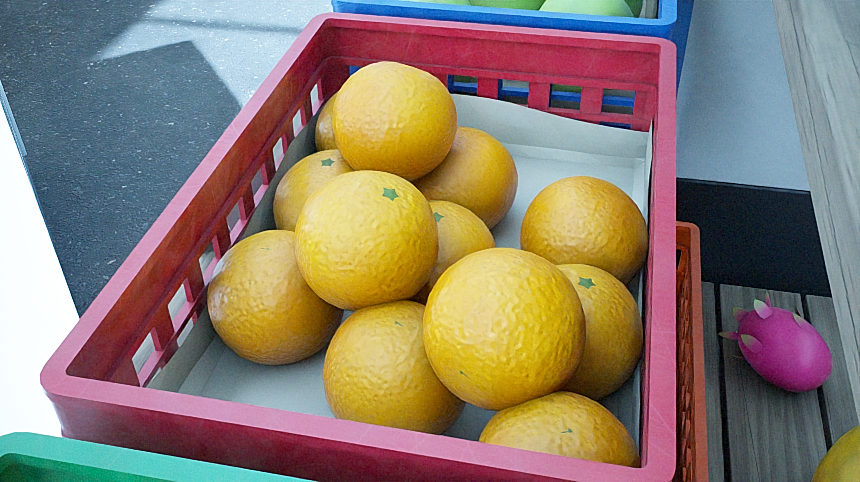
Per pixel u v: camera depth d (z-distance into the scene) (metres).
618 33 0.587
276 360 0.451
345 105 0.483
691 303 0.917
